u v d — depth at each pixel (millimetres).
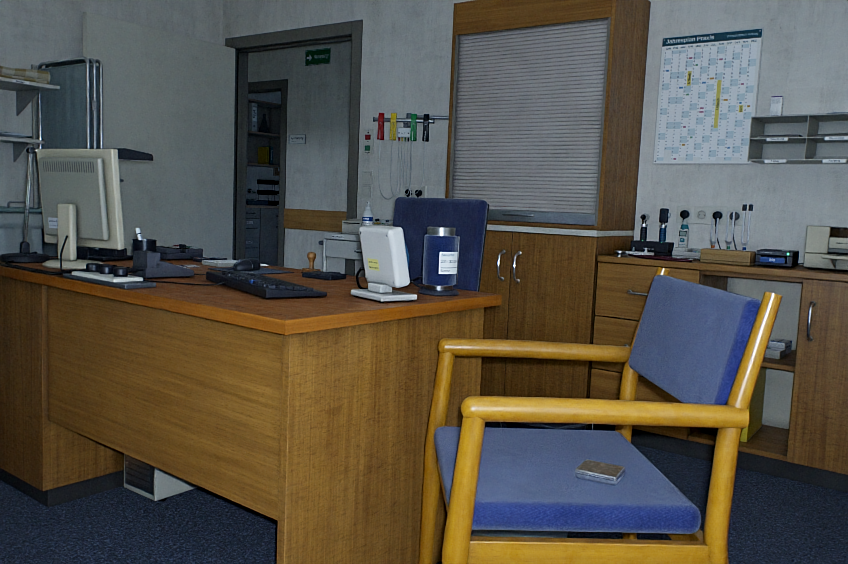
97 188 2347
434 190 4260
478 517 1307
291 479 1635
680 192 3463
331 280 2352
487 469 1479
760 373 3138
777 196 3228
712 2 3339
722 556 1299
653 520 1324
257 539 2207
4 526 2234
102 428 2133
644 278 3135
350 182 4605
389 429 1876
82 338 2179
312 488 1687
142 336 1981
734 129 3305
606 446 1656
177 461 1908
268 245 8769
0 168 4130
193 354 1842
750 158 3095
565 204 3389
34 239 4035
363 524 1834
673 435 3102
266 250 8751
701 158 3393
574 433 1742
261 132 8809
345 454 1760
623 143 3388
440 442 1653
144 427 1997
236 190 5279
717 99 3340
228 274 2092
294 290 1884
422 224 2642
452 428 1740
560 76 3368
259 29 5008
